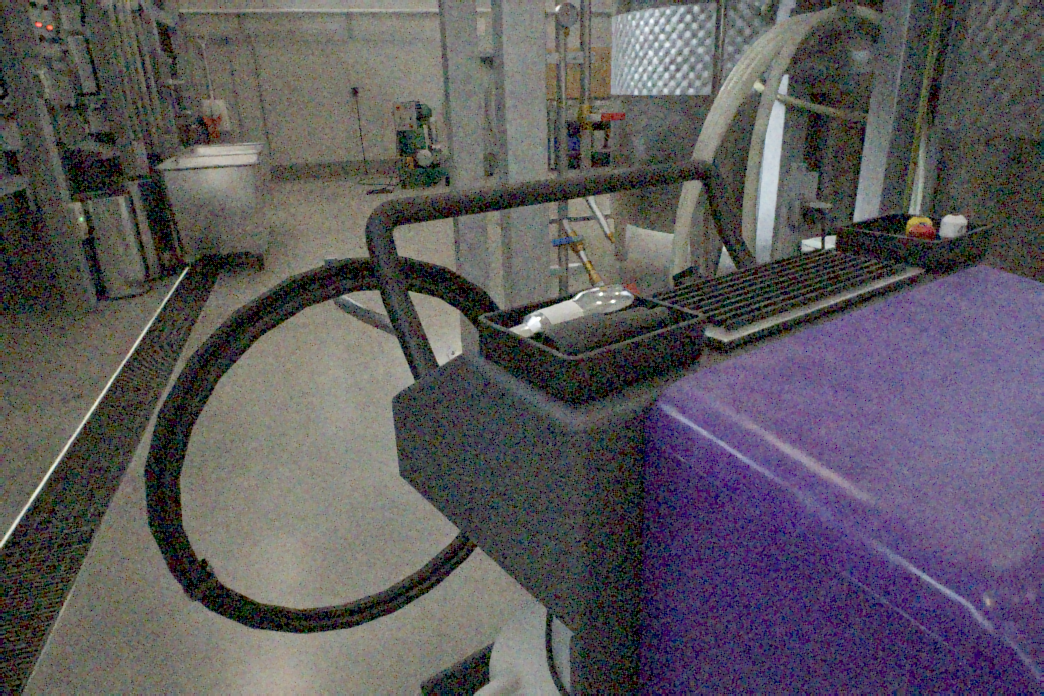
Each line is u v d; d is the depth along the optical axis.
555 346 0.512
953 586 0.368
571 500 0.510
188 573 0.853
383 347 3.512
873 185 2.666
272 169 9.660
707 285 0.717
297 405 2.900
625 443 0.517
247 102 9.299
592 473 0.504
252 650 1.642
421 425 0.696
